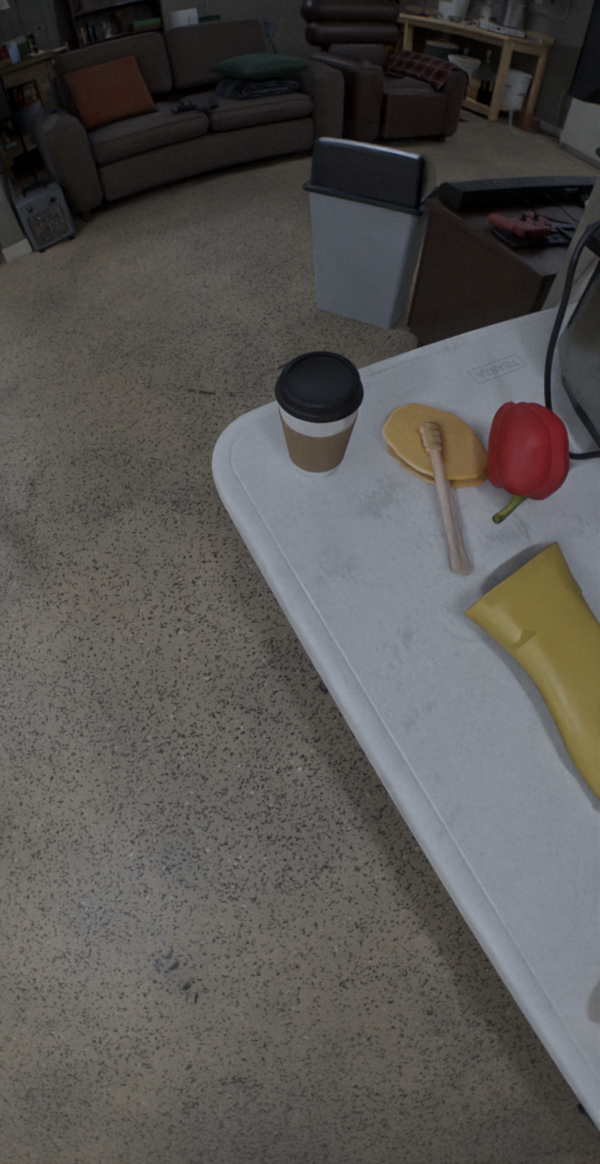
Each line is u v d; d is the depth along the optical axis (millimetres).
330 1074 678
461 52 2921
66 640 1105
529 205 985
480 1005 738
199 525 1229
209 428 1359
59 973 769
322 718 1031
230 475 416
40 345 1562
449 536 373
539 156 2518
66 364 1505
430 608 365
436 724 329
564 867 279
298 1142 584
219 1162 547
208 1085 661
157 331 1553
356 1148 571
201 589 1157
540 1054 659
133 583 1165
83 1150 529
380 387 458
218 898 868
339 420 323
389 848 910
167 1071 673
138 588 1160
